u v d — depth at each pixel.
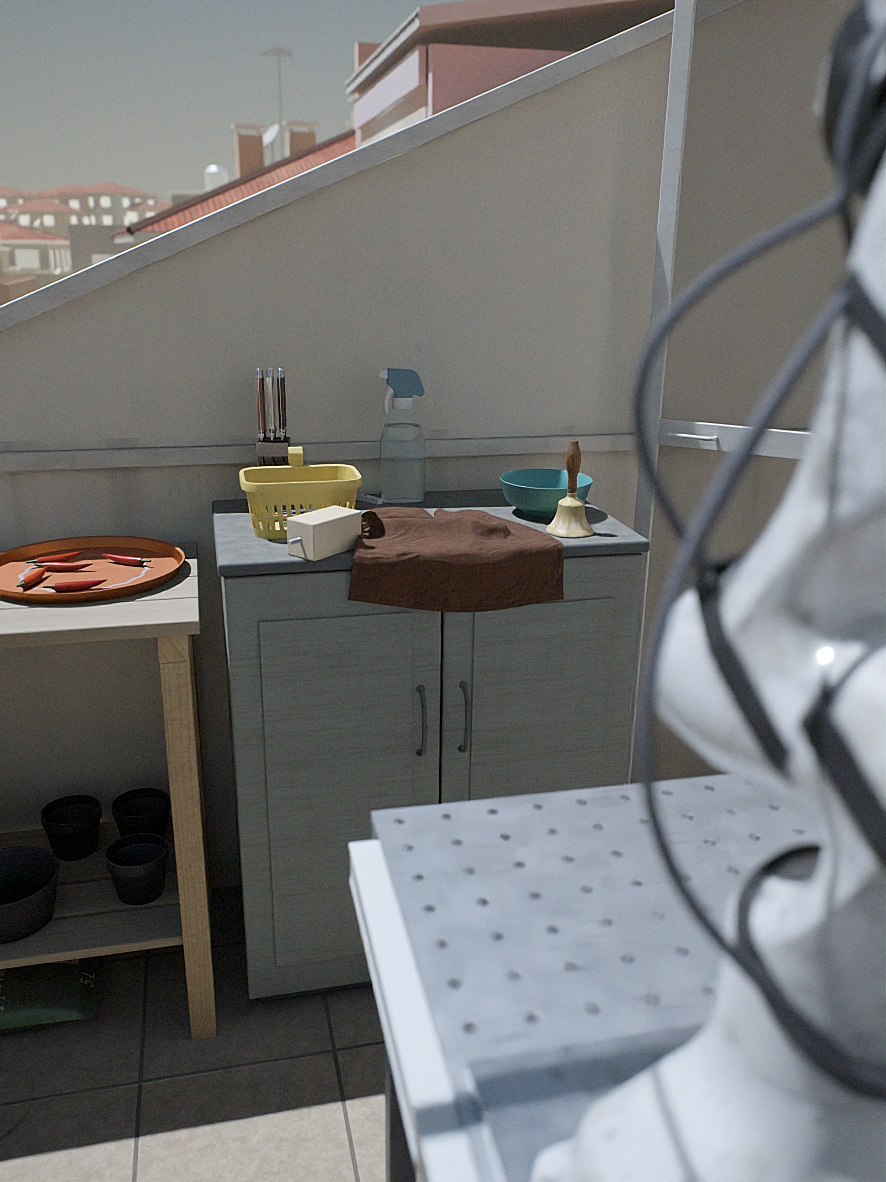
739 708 0.503
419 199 1.854
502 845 1.013
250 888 1.741
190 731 1.600
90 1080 1.706
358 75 8.050
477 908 0.915
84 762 2.056
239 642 1.592
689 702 0.536
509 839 1.032
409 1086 0.724
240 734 1.643
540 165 1.884
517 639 1.700
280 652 1.609
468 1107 0.703
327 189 1.812
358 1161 1.562
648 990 0.816
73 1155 1.566
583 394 2.049
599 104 1.873
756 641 0.498
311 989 1.840
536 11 6.079
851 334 0.448
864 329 0.437
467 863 0.982
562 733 1.781
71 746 2.038
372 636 1.637
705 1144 0.548
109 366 1.824
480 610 1.659
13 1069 1.727
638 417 0.506
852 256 0.490
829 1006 0.500
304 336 1.886
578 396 2.048
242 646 1.595
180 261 1.794
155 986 1.925
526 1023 0.780
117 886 1.798
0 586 1.660
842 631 0.485
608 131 1.892
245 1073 1.725
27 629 1.487
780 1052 0.523
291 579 1.578
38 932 1.734
